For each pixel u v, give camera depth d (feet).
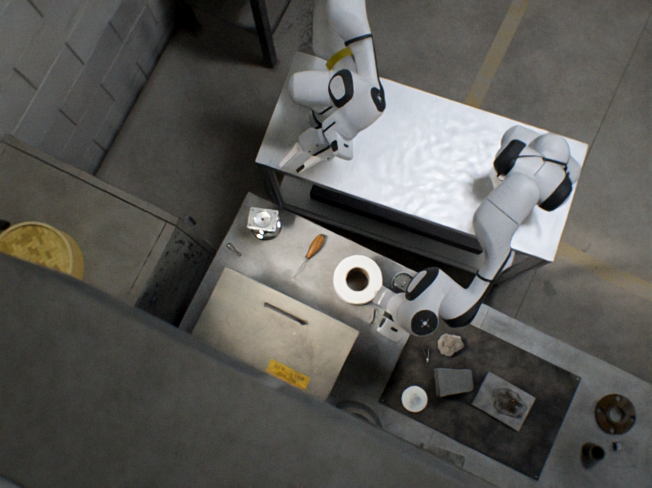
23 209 7.444
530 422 7.709
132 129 11.409
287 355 7.093
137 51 10.737
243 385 3.123
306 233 8.096
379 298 6.538
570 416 7.727
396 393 7.778
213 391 3.121
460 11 11.666
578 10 11.641
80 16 8.879
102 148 11.141
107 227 7.401
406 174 8.344
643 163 11.207
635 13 11.620
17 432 3.103
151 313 7.965
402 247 10.580
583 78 11.449
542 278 10.931
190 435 3.091
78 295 3.198
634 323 10.801
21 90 8.396
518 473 7.637
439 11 11.671
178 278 8.372
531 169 6.074
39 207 7.445
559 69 11.480
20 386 3.135
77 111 9.861
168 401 3.116
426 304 5.934
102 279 7.312
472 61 11.522
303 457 3.070
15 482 3.069
